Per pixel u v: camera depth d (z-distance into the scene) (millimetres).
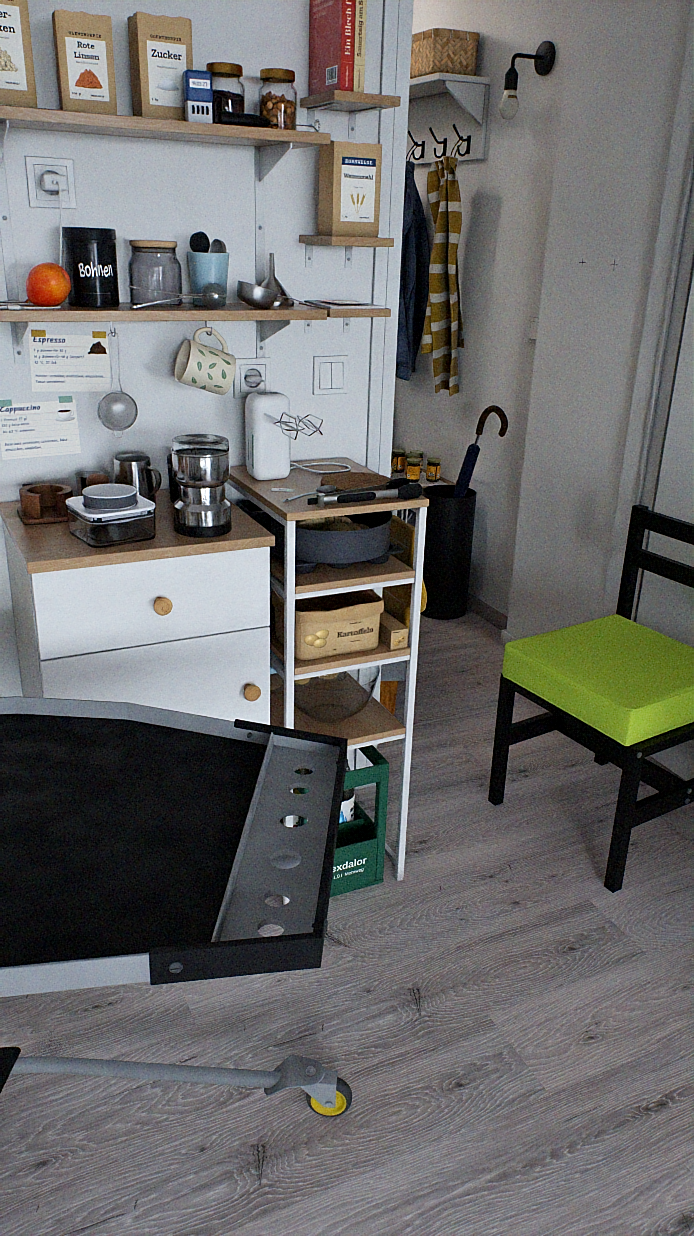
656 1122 1606
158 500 1900
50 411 1838
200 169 1801
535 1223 1438
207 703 1786
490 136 3214
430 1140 1558
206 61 1741
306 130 1860
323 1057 1703
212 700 1789
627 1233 1430
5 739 1280
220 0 1716
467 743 2754
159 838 1085
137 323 1851
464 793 2509
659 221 2442
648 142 2483
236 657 1778
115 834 1090
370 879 2137
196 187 1809
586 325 2790
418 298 3742
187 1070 1579
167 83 1630
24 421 1824
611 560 2785
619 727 2023
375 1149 1540
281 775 1213
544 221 3020
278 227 1903
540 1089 1657
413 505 1813
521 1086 1661
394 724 2021
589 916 2076
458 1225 1430
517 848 2294
